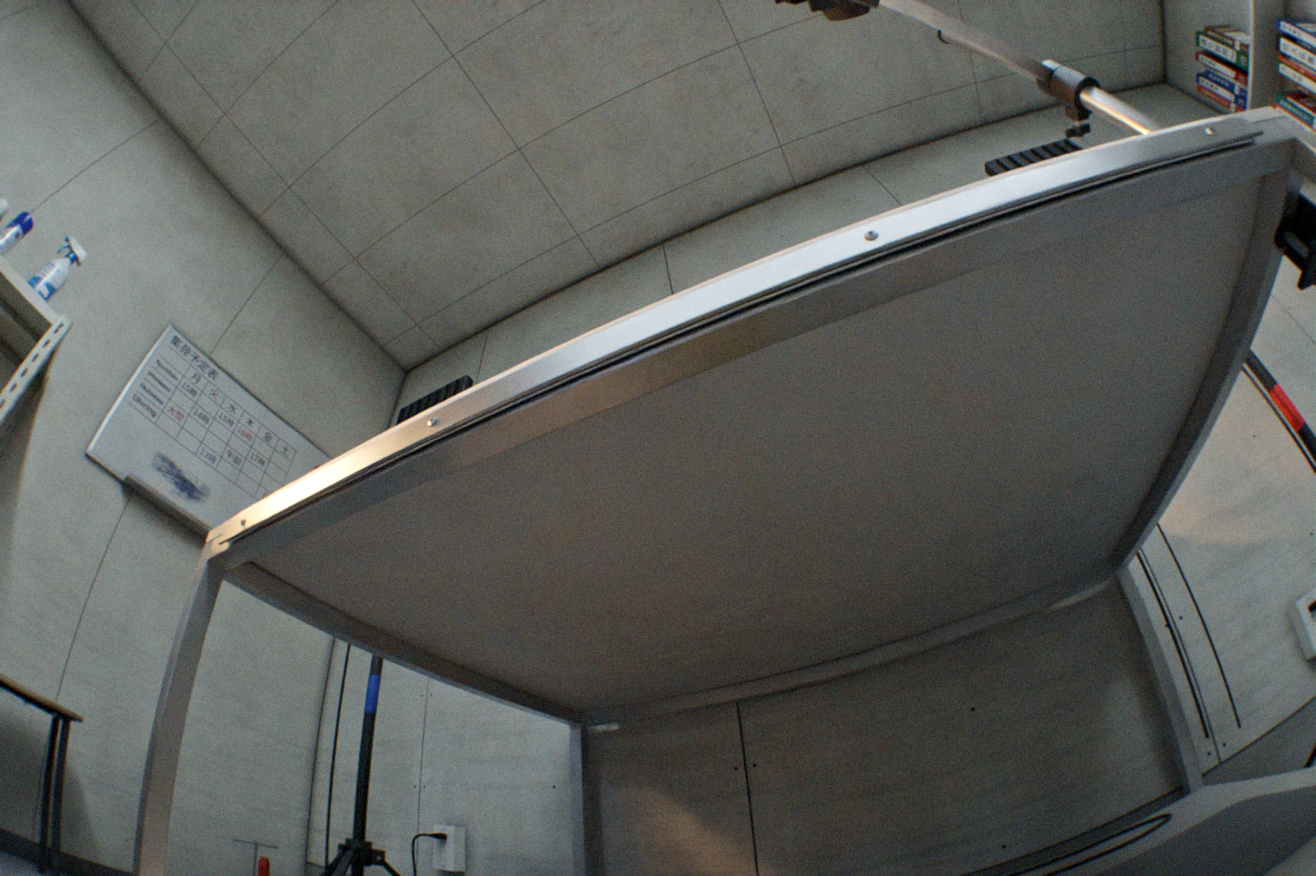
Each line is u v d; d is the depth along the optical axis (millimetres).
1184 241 279
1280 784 239
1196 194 219
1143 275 310
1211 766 488
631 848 937
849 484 498
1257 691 495
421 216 2045
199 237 1604
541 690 969
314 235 2029
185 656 433
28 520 821
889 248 280
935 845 700
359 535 520
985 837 664
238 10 1214
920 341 365
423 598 637
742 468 467
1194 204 252
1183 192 221
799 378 389
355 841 722
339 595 632
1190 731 551
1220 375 371
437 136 1790
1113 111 380
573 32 1542
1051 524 618
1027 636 836
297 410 1935
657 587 635
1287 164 176
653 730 1085
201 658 1225
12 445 811
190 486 1377
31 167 865
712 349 326
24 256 875
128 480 1142
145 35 1135
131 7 1015
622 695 1018
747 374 384
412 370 2660
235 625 1386
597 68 1654
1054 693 749
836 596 704
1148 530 629
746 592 665
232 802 1094
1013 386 405
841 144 1901
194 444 1433
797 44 1590
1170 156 209
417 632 727
